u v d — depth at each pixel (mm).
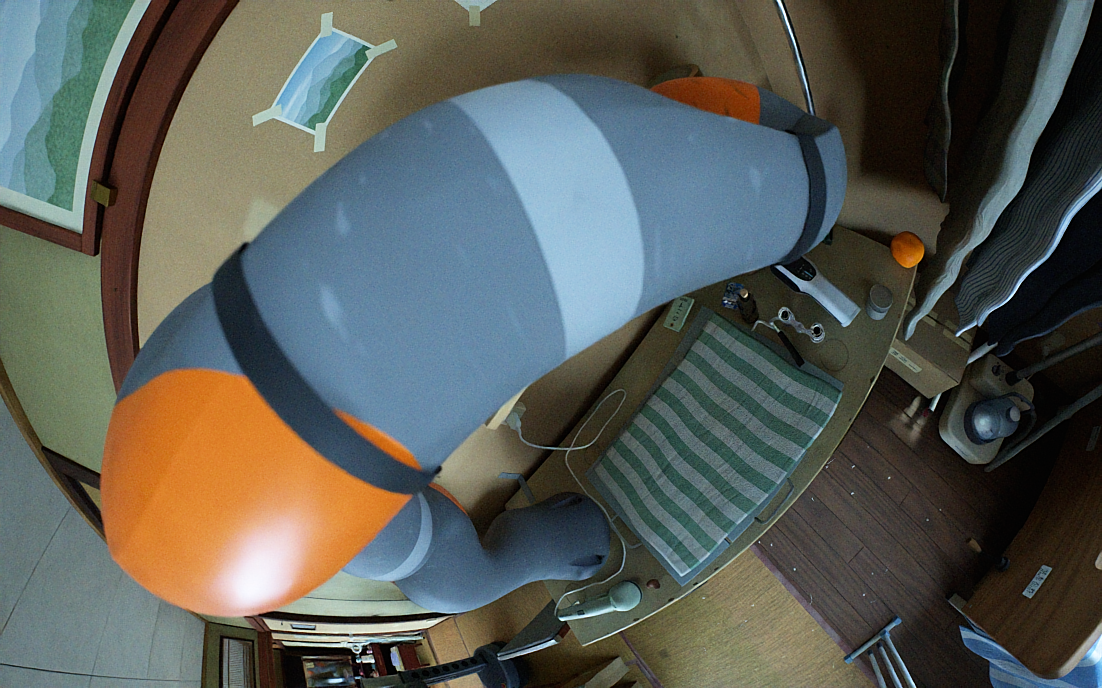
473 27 220
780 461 355
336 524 53
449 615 1682
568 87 69
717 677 510
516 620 1361
